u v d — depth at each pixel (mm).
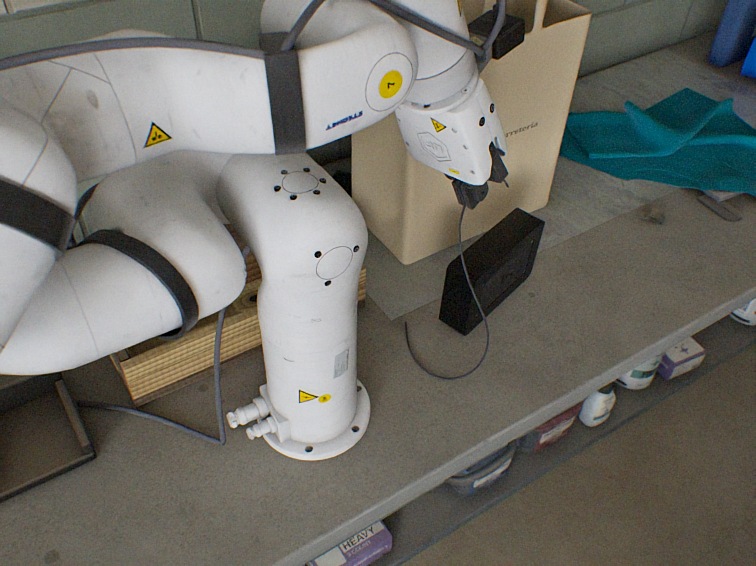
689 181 1148
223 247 562
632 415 1684
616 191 1130
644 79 1392
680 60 1451
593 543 1671
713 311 949
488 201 1012
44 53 438
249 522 718
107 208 585
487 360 877
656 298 962
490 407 826
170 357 792
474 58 630
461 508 1499
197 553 694
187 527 713
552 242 1038
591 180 1150
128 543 700
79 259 526
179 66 469
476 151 665
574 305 948
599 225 1070
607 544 1670
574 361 879
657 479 1796
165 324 554
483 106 646
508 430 808
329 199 588
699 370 1783
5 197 384
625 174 1158
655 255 1024
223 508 728
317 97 484
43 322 505
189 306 546
